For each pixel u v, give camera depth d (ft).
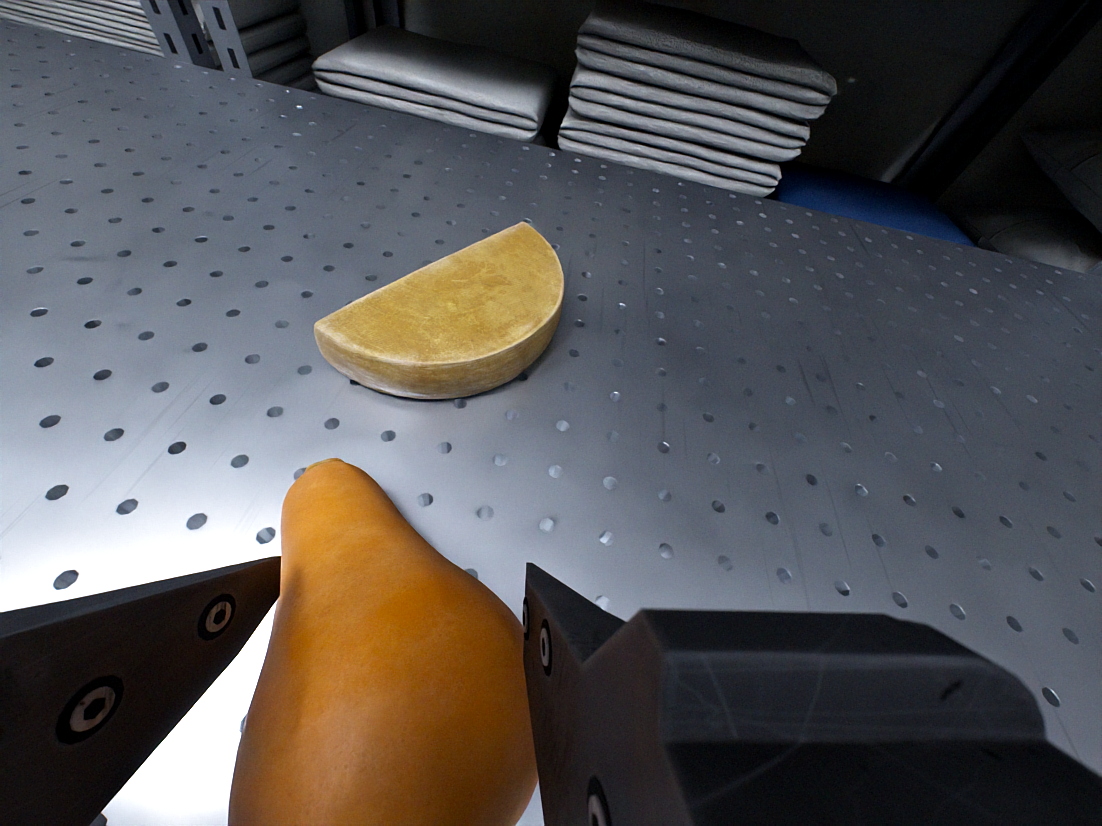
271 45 2.372
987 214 2.863
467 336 0.617
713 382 0.766
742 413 0.730
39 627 0.180
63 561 0.445
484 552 0.518
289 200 0.911
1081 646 0.563
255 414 0.585
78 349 0.605
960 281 1.168
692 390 0.745
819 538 0.602
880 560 0.595
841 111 2.857
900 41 2.552
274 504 0.514
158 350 0.625
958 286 1.148
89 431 0.534
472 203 1.022
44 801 0.185
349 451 0.573
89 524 0.470
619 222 1.076
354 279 0.788
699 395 0.741
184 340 0.643
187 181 0.897
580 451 0.630
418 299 0.641
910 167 2.994
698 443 0.674
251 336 0.668
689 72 1.808
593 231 1.029
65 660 0.190
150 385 0.587
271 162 0.995
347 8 2.807
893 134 2.909
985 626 0.559
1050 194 3.032
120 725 0.215
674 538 0.568
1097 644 0.568
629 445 0.651
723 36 1.943
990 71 2.548
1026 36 2.413
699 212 1.181
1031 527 0.674
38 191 0.803
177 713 0.245
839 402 0.786
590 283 0.895
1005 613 0.575
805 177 2.485
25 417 0.533
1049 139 2.526
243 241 0.805
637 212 1.124
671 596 0.520
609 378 0.732
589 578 0.518
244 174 0.946
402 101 2.089
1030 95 2.602
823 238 1.201
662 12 2.065
